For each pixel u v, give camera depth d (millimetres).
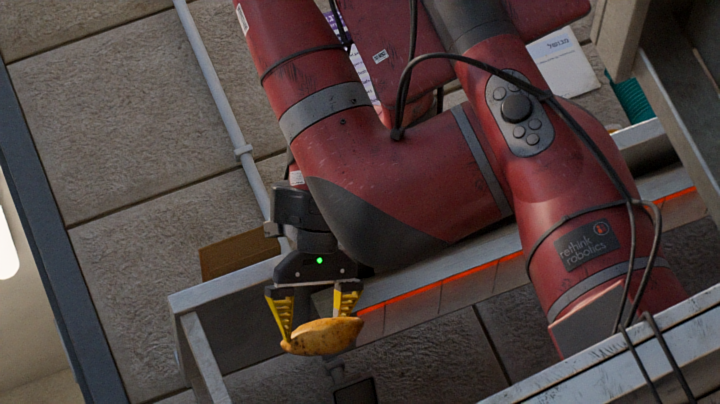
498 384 3111
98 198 3282
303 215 2660
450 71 2218
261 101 3361
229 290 2818
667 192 2955
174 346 3155
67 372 6531
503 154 2114
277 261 2837
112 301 3195
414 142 2202
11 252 5546
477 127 2180
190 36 3397
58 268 3219
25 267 5791
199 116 3350
